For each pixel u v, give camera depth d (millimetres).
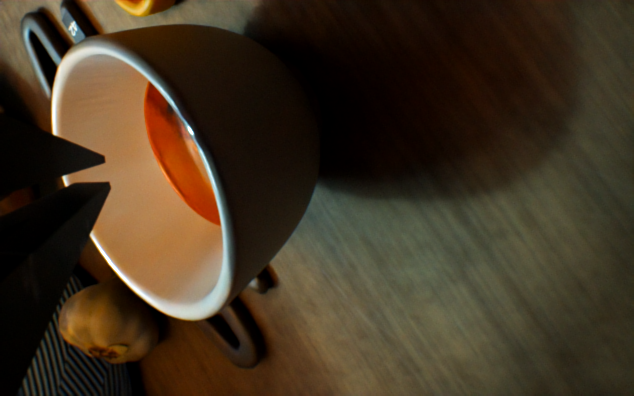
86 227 100
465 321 147
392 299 164
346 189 163
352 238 167
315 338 195
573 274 123
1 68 328
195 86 116
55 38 258
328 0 147
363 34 143
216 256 150
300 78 158
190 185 168
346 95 153
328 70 154
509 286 135
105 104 163
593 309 122
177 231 164
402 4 132
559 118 115
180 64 119
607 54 105
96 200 105
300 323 198
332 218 171
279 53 165
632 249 113
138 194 170
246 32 173
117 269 157
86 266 328
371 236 162
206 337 251
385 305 166
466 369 152
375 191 156
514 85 120
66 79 148
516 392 143
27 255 82
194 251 156
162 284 150
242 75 125
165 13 199
